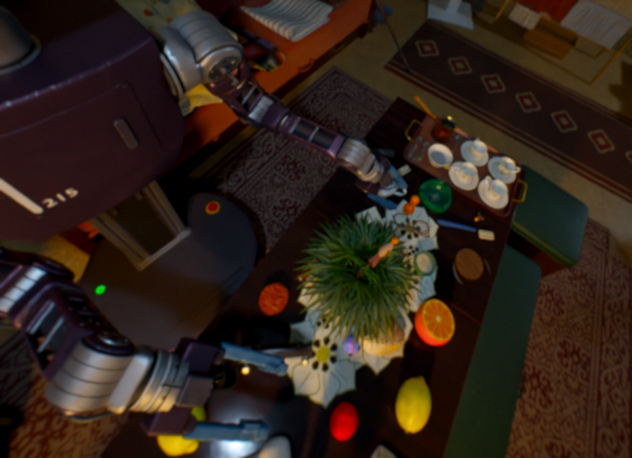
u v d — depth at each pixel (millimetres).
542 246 1327
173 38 496
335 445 684
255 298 811
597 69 3112
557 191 1494
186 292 1058
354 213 939
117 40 421
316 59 2070
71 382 368
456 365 825
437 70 2512
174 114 549
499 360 1011
